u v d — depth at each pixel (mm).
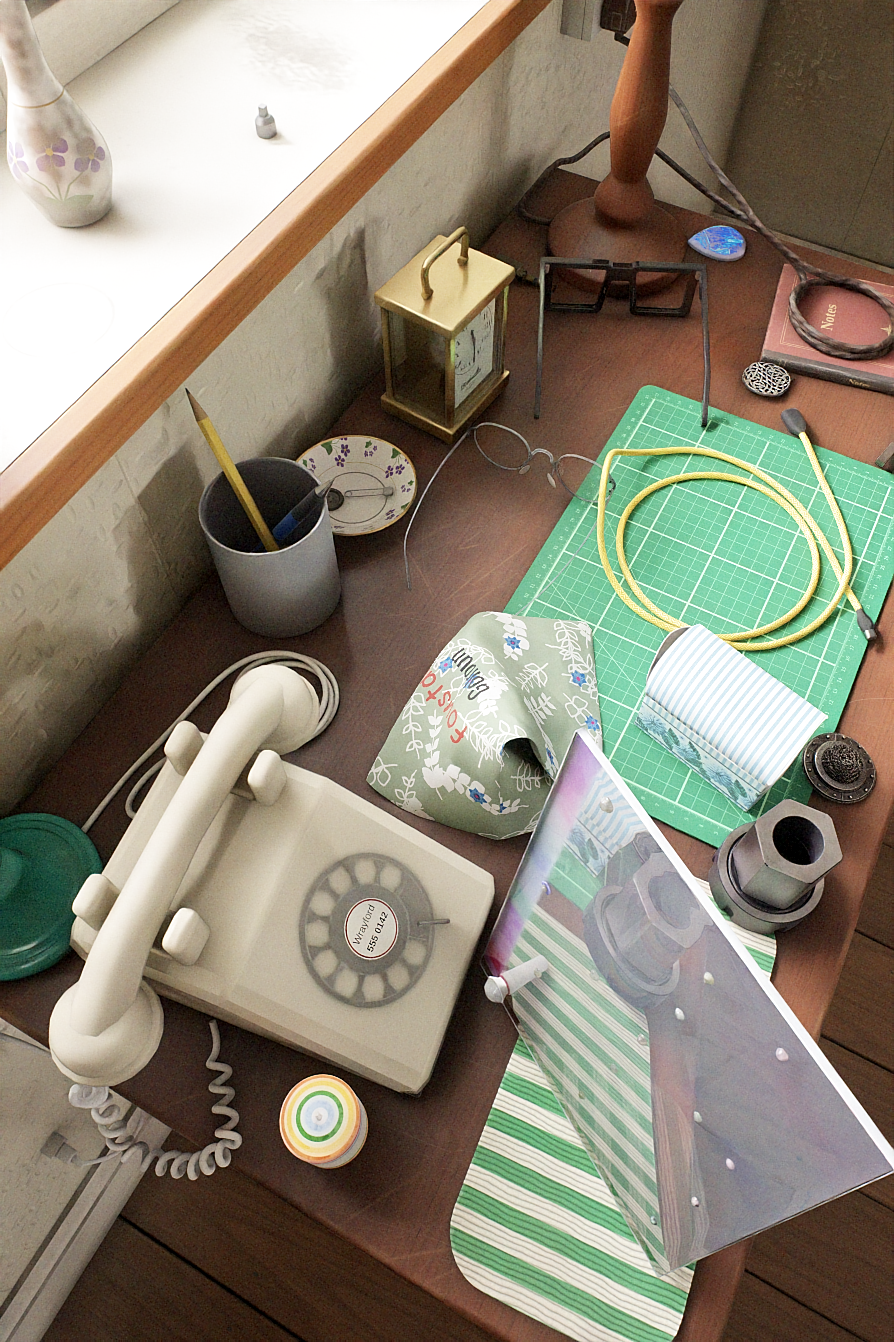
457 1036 545
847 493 748
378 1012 505
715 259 896
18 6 515
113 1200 1116
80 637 634
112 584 641
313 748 636
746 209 885
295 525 640
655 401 798
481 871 564
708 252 895
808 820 528
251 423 712
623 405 799
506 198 965
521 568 712
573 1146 514
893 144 1685
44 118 555
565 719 624
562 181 956
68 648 627
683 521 733
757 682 582
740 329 847
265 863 501
